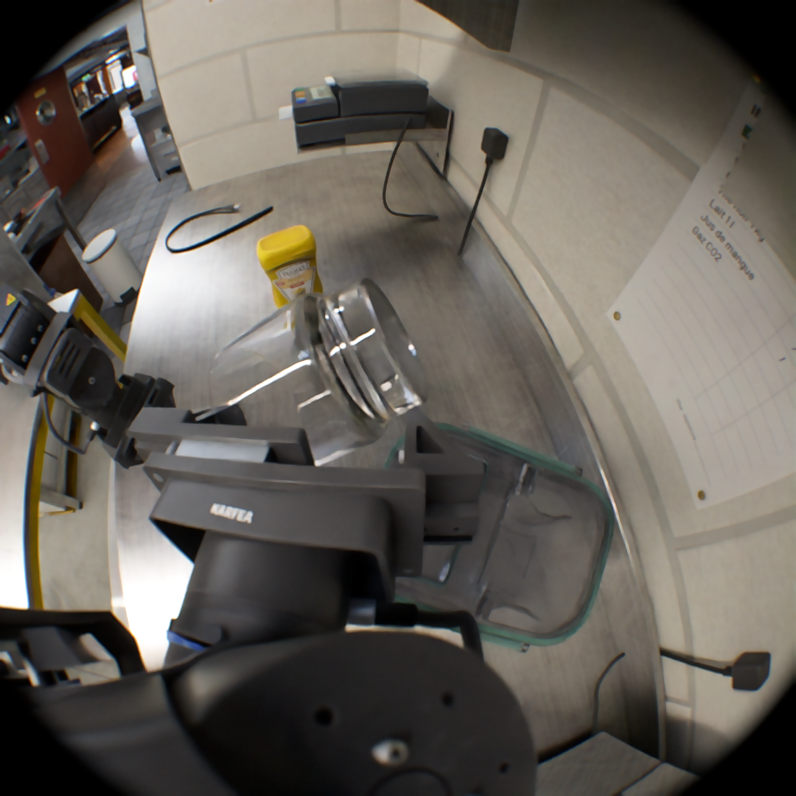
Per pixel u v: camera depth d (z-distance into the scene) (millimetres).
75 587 922
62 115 1253
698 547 206
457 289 526
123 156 3011
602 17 115
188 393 428
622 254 252
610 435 330
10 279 648
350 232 582
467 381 453
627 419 300
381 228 589
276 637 71
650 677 217
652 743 168
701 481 207
